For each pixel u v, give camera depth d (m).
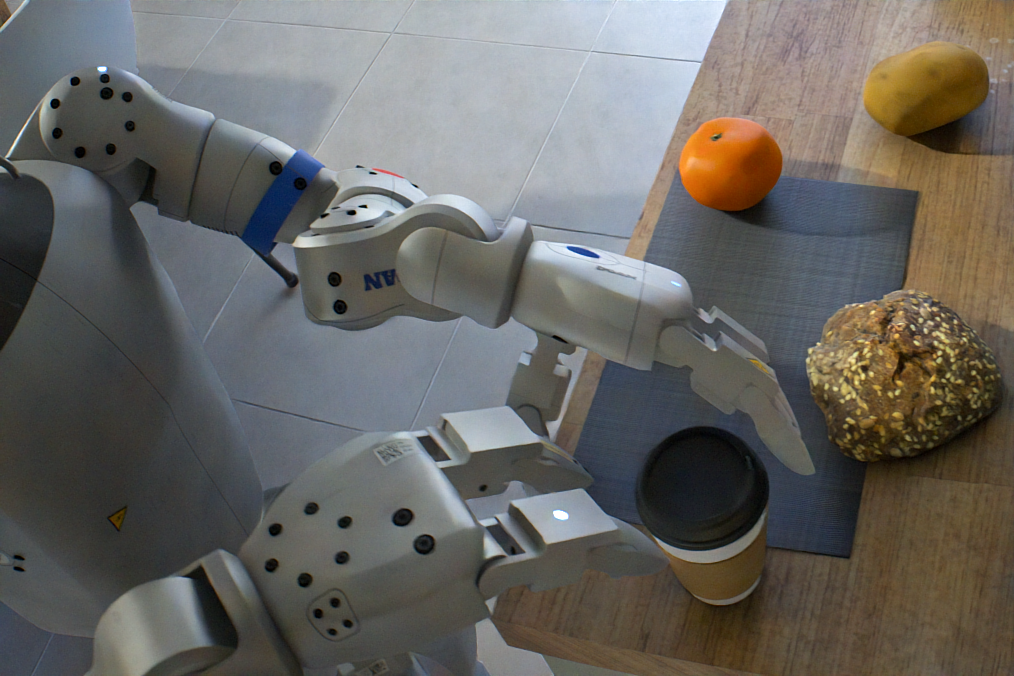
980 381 0.702
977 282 0.796
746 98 0.920
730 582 0.603
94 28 1.399
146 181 0.663
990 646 0.619
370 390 1.807
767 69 0.944
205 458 0.645
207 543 0.639
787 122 0.902
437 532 0.397
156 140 0.625
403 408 1.786
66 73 1.336
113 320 0.559
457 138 2.206
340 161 2.164
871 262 0.806
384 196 0.632
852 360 0.709
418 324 1.901
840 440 0.693
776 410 0.576
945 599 0.639
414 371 1.836
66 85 0.601
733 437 0.586
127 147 0.610
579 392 0.734
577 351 1.870
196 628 0.353
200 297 1.929
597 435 0.711
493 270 0.554
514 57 2.367
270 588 0.373
